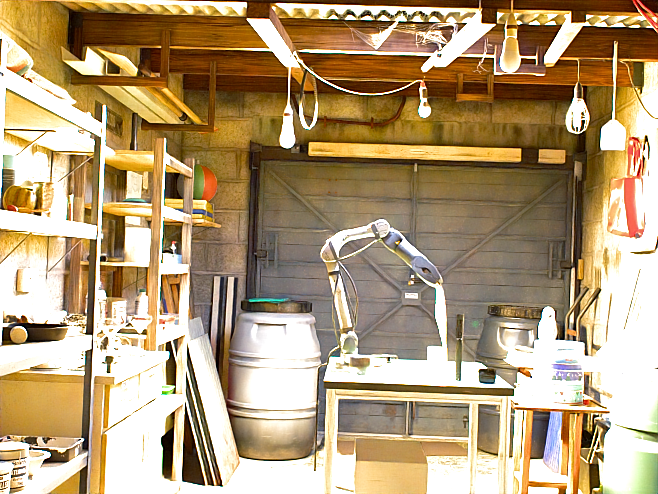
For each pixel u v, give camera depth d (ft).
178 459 15.501
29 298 11.887
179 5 12.320
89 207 13.526
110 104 15.409
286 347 18.134
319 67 17.289
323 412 21.553
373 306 21.580
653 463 10.914
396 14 12.656
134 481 11.366
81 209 13.269
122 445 10.698
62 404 10.033
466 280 21.522
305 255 21.668
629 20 12.630
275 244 21.588
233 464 17.008
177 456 15.503
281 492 15.586
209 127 17.198
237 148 21.677
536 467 18.485
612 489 11.429
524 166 21.431
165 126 17.227
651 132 14.965
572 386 12.816
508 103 21.487
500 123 21.477
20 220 7.575
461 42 10.440
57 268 12.961
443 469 17.873
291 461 18.206
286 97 21.672
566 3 8.968
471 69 17.190
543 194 21.385
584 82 17.111
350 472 17.312
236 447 18.435
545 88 21.255
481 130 21.488
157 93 14.329
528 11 9.045
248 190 21.646
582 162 21.154
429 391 10.459
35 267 12.061
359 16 12.768
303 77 14.358
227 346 21.264
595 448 16.596
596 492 14.259
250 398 18.142
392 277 21.498
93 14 13.146
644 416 11.096
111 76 12.963
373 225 11.573
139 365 11.147
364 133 21.580
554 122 21.443
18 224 7.534
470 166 21.670
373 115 21.588
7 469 7.645
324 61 17.289
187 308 15.570
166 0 9.121
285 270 21.674
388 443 12.015
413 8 9.086
